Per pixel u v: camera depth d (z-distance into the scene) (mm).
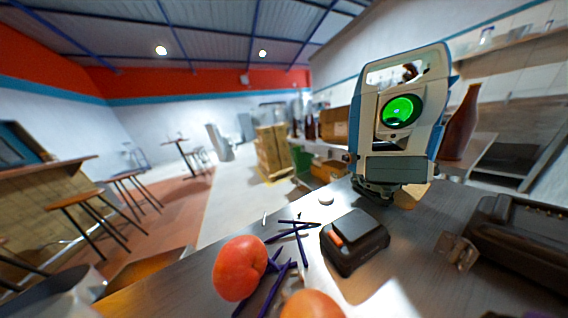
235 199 1994
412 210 289
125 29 3906
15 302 556
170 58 5317
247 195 2049
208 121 7120
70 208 1515
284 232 275
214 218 1644
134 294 219
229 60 6301
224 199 2047
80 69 4619
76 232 1496
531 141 1123
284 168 2485
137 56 4881
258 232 301
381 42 2311
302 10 4637
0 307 530
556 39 1184
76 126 3876
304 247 249
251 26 4812
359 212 243
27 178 1288
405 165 250
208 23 4295
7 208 1130
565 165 884
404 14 1962
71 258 1397
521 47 1322
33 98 3173
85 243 1538
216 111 7175
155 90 5803
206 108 6913
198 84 6477
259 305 180
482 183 1463
